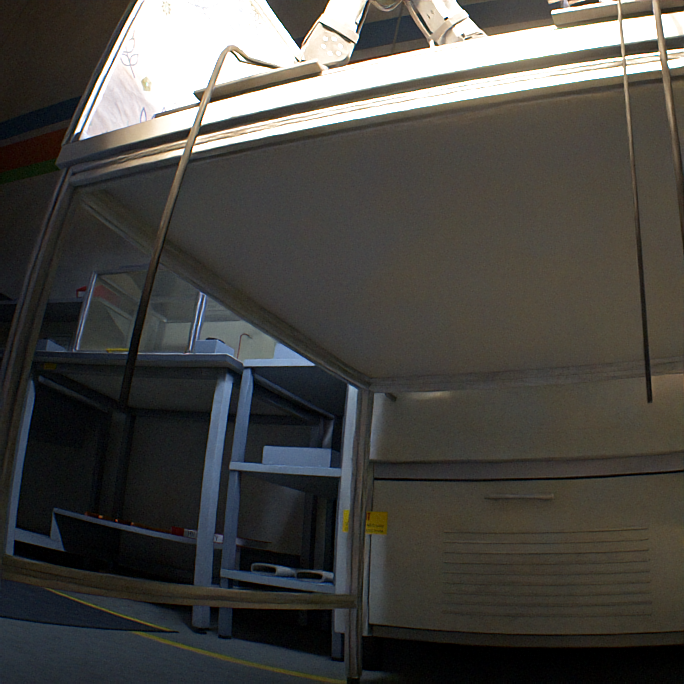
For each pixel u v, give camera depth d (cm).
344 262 99.9
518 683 134.3
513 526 149.3
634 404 155.0
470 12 366.4
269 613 216.1
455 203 85.7
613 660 171.2
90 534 215.0
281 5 405.5
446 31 105.1
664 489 148.9
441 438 157.3
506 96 63.3
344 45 85.1
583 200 86.0
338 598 120.1
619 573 140.3
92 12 468.8
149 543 235.6
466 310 117.0
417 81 65.4
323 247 95.5
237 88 72.2
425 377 151.5
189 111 71.1
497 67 64.1
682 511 145.6
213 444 181.3
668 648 191.8
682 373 157.0
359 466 142.9
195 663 108.1
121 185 79.0
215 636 152.3
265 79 71.2
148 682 81.1
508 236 93.7
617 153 77.2
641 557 141.5
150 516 242.3
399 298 112.1
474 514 152.0
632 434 151.3
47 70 440.6
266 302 113.8
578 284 108.4
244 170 77.5
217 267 101.1
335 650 147.5
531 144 75.2
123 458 249.0
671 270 104.8
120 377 215.9
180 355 193.3
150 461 256.3
